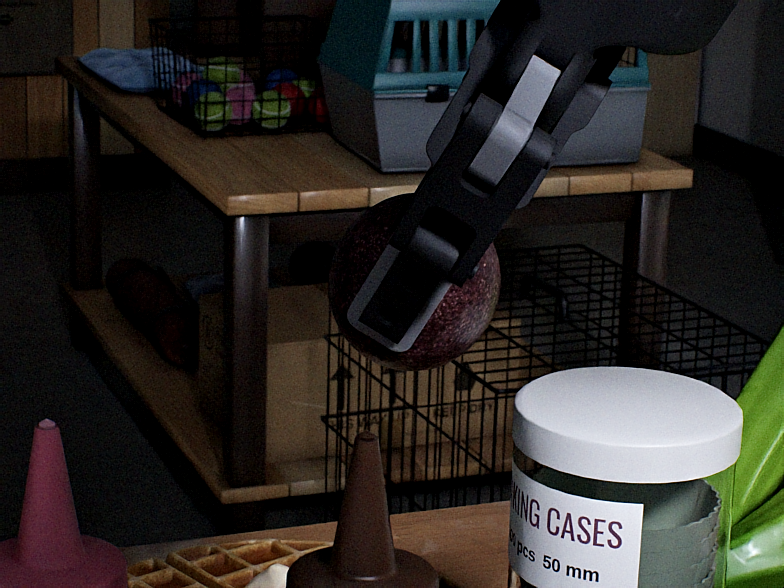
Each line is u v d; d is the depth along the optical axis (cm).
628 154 316.1
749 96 585.2
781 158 569.8
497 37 55.5
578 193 309.8
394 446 323.5
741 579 72.2
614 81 310.3
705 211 545.1
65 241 491.6
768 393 79.6
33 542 56.7
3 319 427.5
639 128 314.8
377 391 319.5
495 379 328.3
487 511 98.5
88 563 57.3
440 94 299.9
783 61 566.5
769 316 449.4
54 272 464.4
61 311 434.6
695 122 613.0
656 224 320.0
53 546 56.7
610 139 314.0
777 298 463.9
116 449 354.8
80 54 534.1
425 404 323.9
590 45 52.9
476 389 327.3
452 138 52.5
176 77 348.7
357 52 307.3
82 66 385.0
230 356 300.0
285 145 323.8
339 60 314.7
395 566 57.4
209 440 324.2
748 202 557.3
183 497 334.3
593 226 524.5
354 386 317.4
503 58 53.8
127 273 387.7
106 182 546.3
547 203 313.3
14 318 428.5
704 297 462.6
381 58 297.6
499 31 55.4
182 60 376.2
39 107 533.9
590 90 55.6
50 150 538.3
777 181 572.7
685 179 316.5
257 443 304.1
